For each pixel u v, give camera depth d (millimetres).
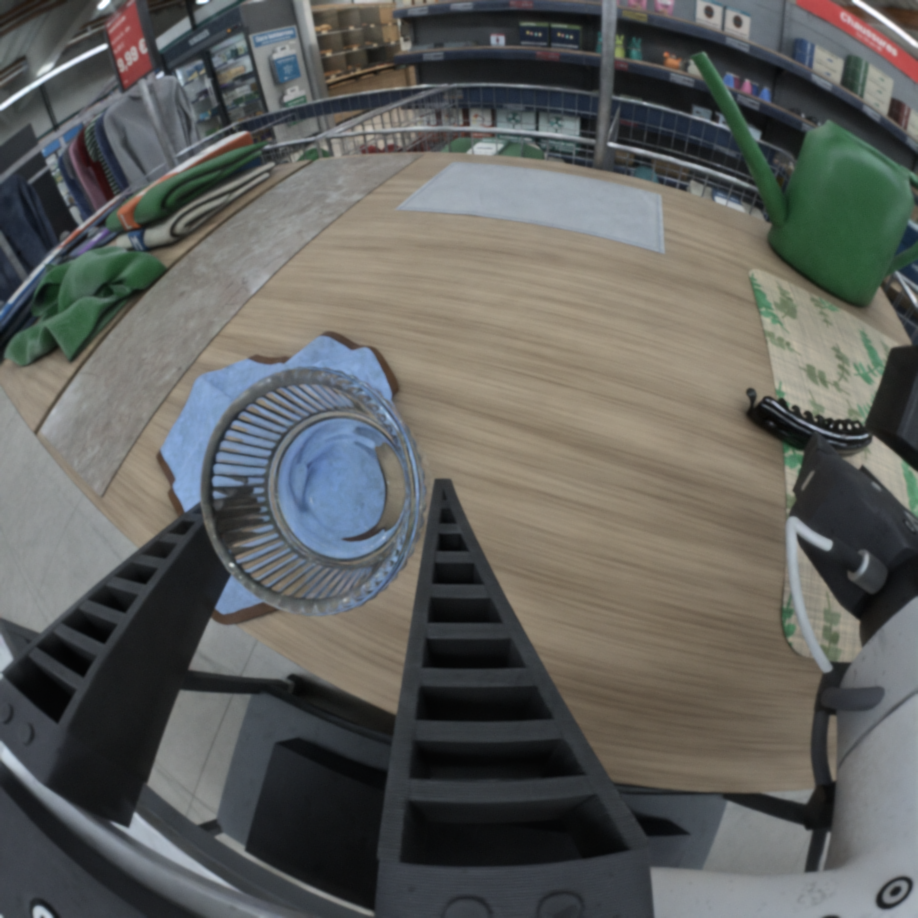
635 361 303
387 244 422
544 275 369
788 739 144
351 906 515
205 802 660
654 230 420
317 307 367
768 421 250
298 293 385
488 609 62
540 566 226
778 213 360
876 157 181
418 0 1450
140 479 277
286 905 99
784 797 543
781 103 1298
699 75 1343
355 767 573
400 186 523
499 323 333
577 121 2016
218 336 364
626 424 272
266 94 2585
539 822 478
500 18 1606
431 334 331
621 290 353
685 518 232
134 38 341
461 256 395
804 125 1179
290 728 636
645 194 484
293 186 588
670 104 1773
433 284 370
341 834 448
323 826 455
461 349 319
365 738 629
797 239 354
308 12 2158
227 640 934
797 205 327
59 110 2148
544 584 220
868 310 350
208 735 779
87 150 953
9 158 711
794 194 325
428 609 59
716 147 1675
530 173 525
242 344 351
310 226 472
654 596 209
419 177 540
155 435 301
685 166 489
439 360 315
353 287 379
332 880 388
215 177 531
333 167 621
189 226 551
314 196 539
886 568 73
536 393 291
